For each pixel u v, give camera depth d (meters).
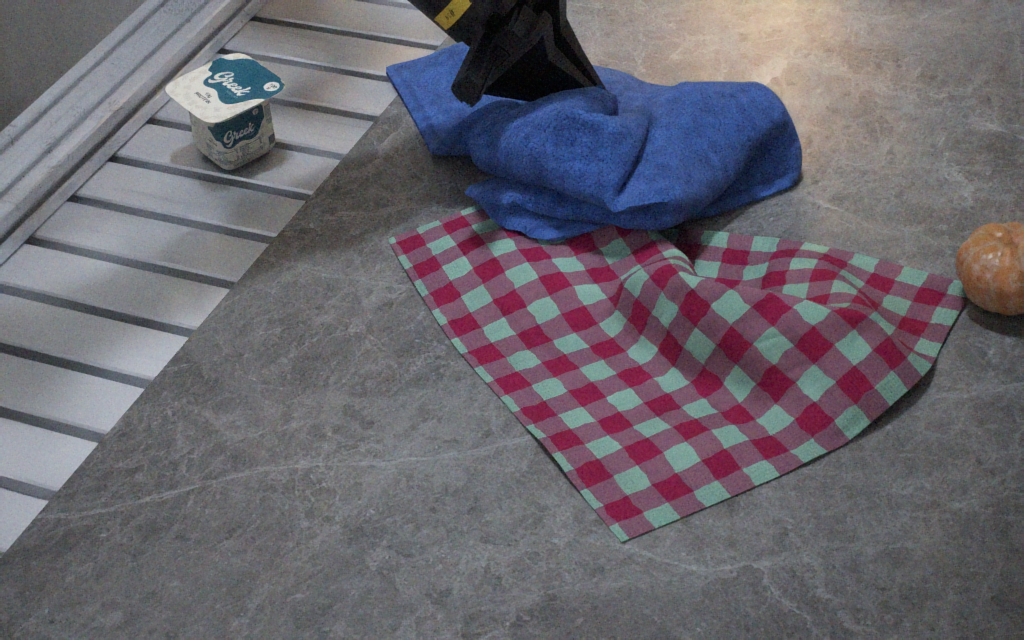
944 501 0.997
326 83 1.387
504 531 1.009
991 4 1.389
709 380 1.081
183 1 1.441
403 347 1.138
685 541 0.991
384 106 1.355
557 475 1.039
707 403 1.072
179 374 1.137
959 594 0.946
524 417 1.077
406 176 1.281
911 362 1.062
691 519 1.003
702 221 1.211
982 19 1.373
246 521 1.032
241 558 1.011
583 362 1.110
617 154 1.158
